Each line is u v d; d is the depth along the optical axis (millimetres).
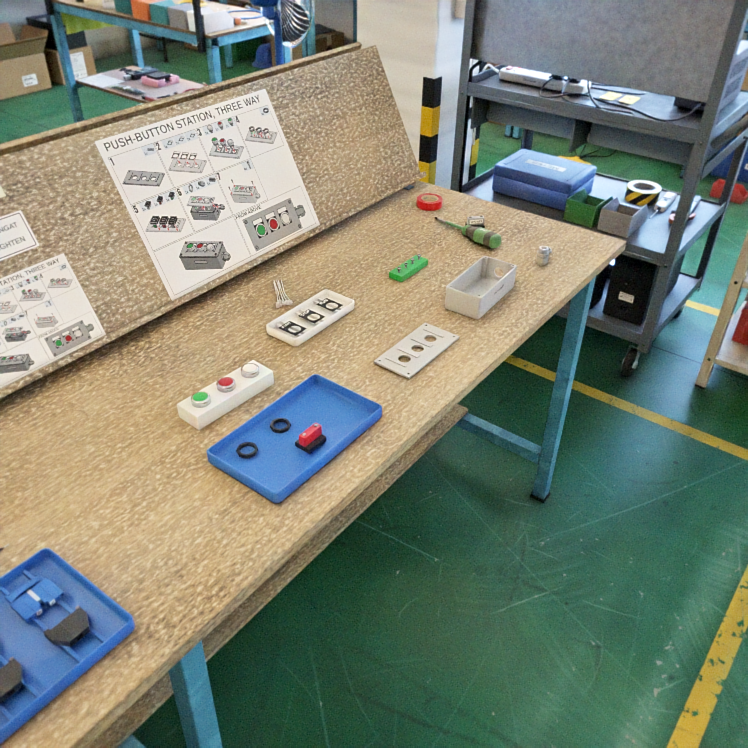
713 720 1606
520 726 1586
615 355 2703
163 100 1438
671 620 1803
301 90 1633
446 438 2324
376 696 1635
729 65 1950
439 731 1575
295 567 1696
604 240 1661
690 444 2317
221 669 1683
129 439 1107
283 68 1653
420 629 1771
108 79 4046
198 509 996
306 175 1629
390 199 1831
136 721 1406
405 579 1887
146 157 1358
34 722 761
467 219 1693
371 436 1119
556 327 2850
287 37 3048
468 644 1741
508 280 1448
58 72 5295
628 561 1944
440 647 1734
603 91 2442
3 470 1052
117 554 934
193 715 990
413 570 1910
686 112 2268
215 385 1173
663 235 2458
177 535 959
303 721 1588
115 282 1302
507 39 2313
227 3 5889
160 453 1083
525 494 2133
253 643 1736
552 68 2269
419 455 2007
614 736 1573
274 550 941
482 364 1273
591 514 2075
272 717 1595
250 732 1568
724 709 1626
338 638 1749
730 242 3450
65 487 1026
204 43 3224
